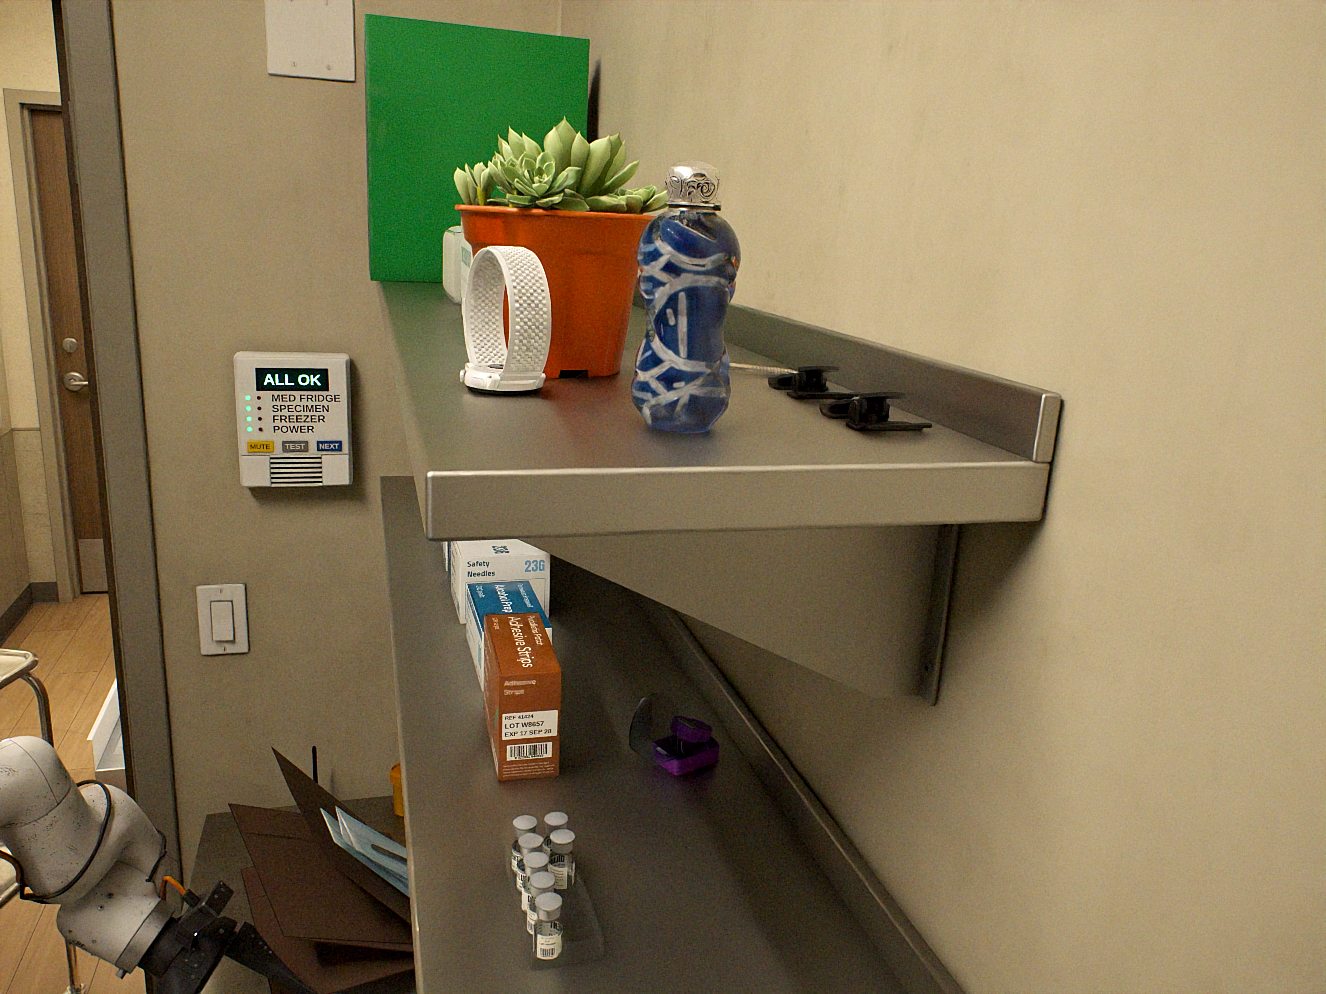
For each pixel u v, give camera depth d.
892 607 0.540
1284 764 0.341
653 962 0.577
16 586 4.432
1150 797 0.401
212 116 1.418
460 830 0.689
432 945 0.581
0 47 4.057
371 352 1.561
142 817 1.152
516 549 1.043
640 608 1.094
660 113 1.026
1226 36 0.357
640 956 0.581
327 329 1.534
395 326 0.799
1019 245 0.472
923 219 0.552
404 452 1.615
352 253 1.515
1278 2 0.337
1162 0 0.385
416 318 0.862
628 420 0.487
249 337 1.507
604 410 0.508
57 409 4.494
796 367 0.689
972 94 0.505
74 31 1.338
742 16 0.803
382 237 1.223
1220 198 0.361
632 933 0.599
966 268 0.514
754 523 0.417
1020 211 0.471
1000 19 0.482
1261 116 0.344
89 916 1.112
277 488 1.576
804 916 0.622
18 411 4.419
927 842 0.563
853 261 0.632
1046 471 0.450
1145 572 0.400
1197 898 0.379
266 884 1.329
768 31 0.753
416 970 0.574
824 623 0.531
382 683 1.707
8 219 4.220
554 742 0.752
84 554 4.730
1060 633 0.451
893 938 0.578
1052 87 0.447
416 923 0.598
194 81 1.401
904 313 0.574
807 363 0.672
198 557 1.571
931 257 0.545
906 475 0.430
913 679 0.556
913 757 0.576
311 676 1.670
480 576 1.020
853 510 0.428
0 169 4.166
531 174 0.556
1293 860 0.339
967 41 0.509
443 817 0.702
